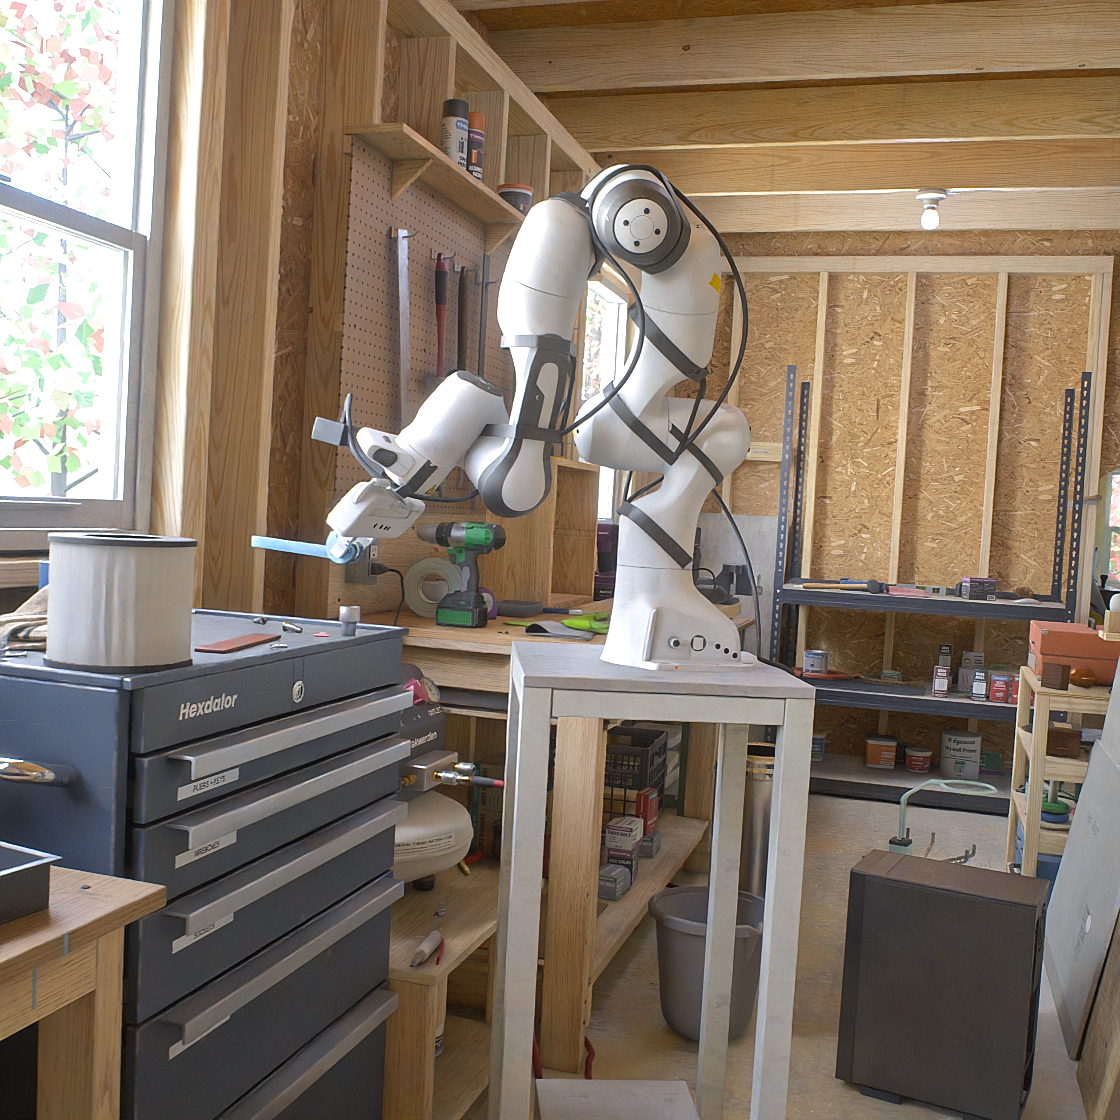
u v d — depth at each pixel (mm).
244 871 1423
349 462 2617
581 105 4204
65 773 1215
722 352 5901
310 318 2725
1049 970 3133
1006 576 5540
